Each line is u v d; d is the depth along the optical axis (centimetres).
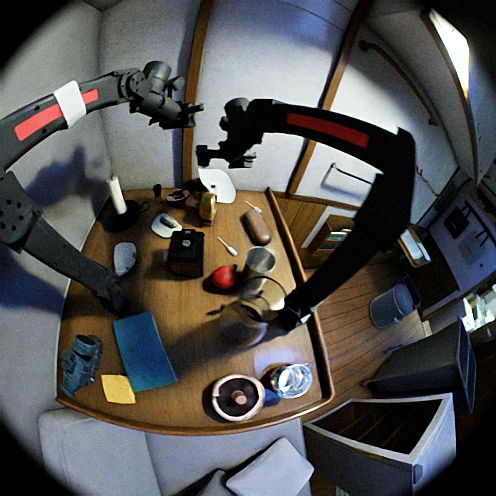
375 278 160.4
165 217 51.4
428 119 32.9
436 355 37.6
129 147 46.8
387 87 29.2
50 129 5.9
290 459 23.0
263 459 23.6
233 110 26.8
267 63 30.8
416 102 28.6
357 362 97.1
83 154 30.3
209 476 18.1
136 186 61.7
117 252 39.8
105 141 40.5
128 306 34.3
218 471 19.8
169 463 19.2
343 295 138.4
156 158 54.2
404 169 9.1
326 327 116.4
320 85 36.5
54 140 16.0
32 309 13.2
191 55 24.8
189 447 27.2
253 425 21.2
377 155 11.8
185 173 60.8
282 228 60.7
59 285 24.8
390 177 10.7
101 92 9.6
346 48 20.2
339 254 21.0
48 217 20.8
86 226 39.5
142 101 18.5
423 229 134.0
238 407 24.1
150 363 26.4
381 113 40.9
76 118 8.6
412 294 141.4
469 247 64.8
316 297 27.4
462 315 75.1
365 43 15.5
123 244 42.1
